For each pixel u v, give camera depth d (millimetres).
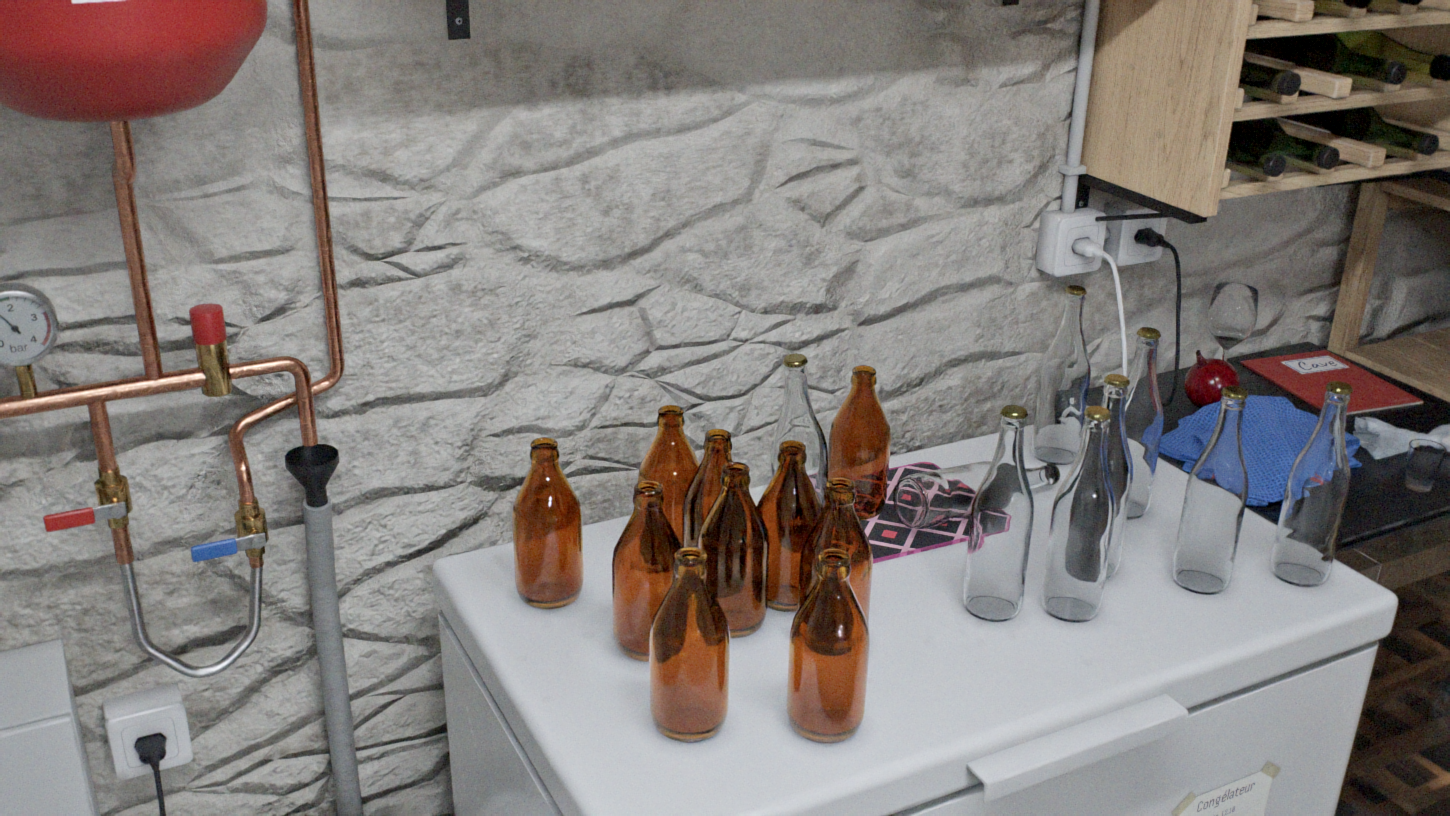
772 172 1793
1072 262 2032
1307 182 1903
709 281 1812
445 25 1527
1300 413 2013
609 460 1846
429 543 1766
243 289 1535
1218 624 1556
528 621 1532
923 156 1895
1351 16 1811
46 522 1420
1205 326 2291
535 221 1666
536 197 1655
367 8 1482
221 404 1572
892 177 1884
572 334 1748
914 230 1936
